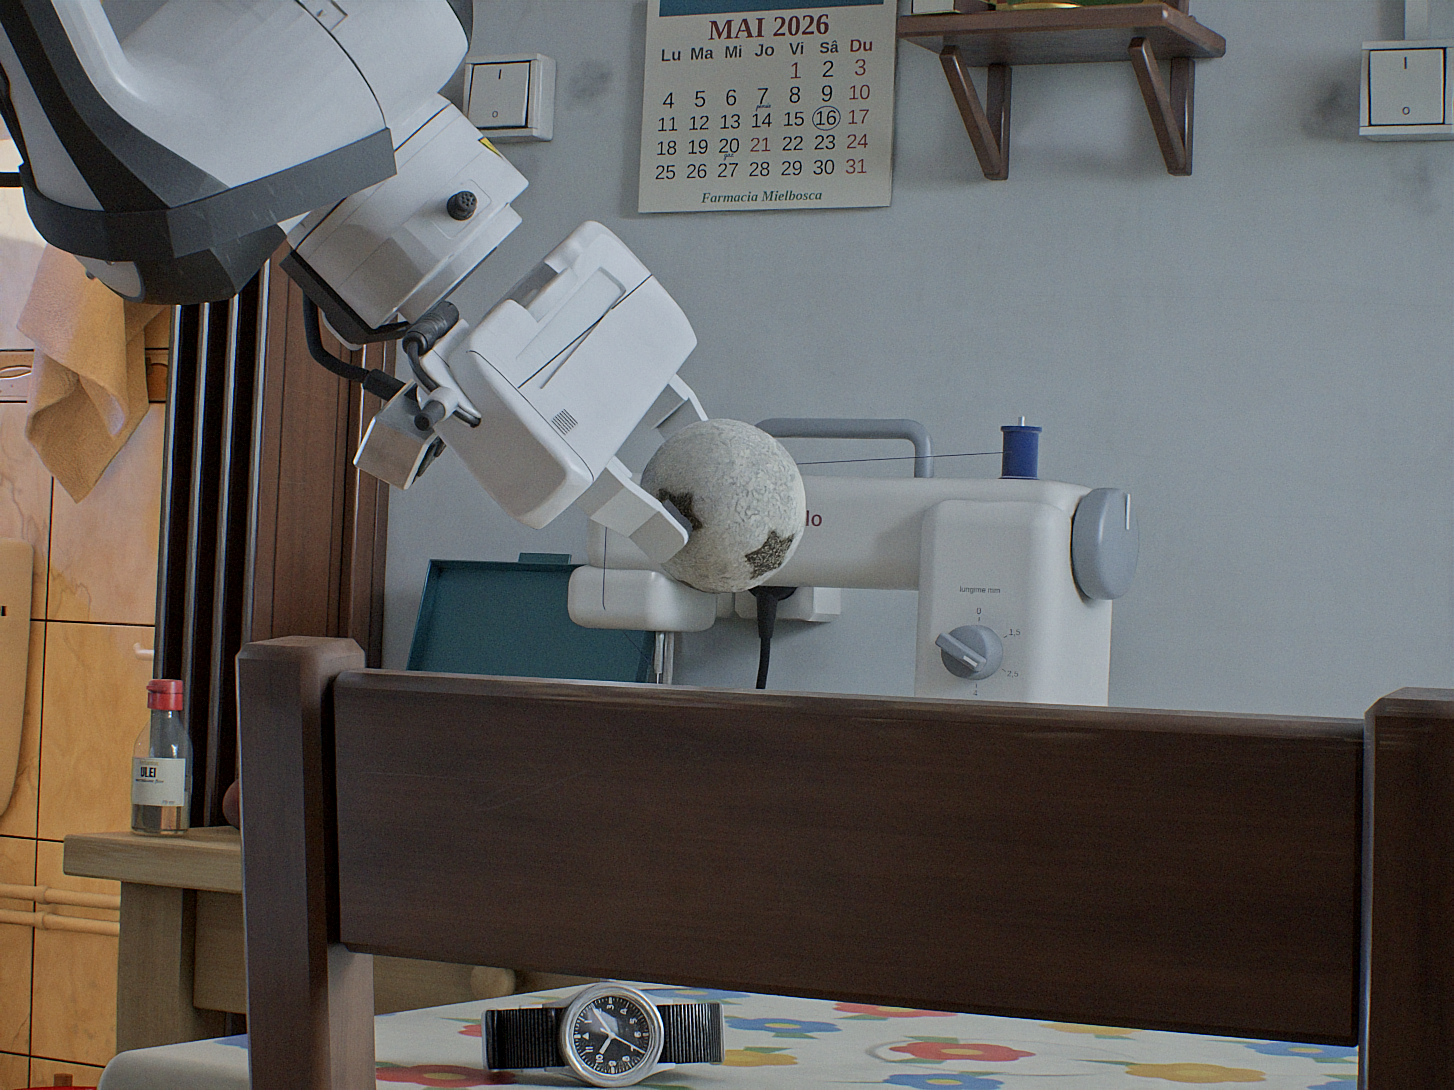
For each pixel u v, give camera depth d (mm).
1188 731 817
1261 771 809
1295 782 805
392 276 1268
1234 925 815
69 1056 4260
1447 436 2150
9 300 4364
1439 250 2158
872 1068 1139
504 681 912
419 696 921
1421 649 2152
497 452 1225
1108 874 830
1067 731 832
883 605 2340
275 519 2445
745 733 874
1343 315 2188
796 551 2138
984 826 845
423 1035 1175
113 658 4251
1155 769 822
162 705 2134
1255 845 811
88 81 1121
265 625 2438
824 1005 1328
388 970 2038
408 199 1260
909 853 855
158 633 2460
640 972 895
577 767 899
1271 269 2213
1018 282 2302
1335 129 2196
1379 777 788
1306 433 2197
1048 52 2247
